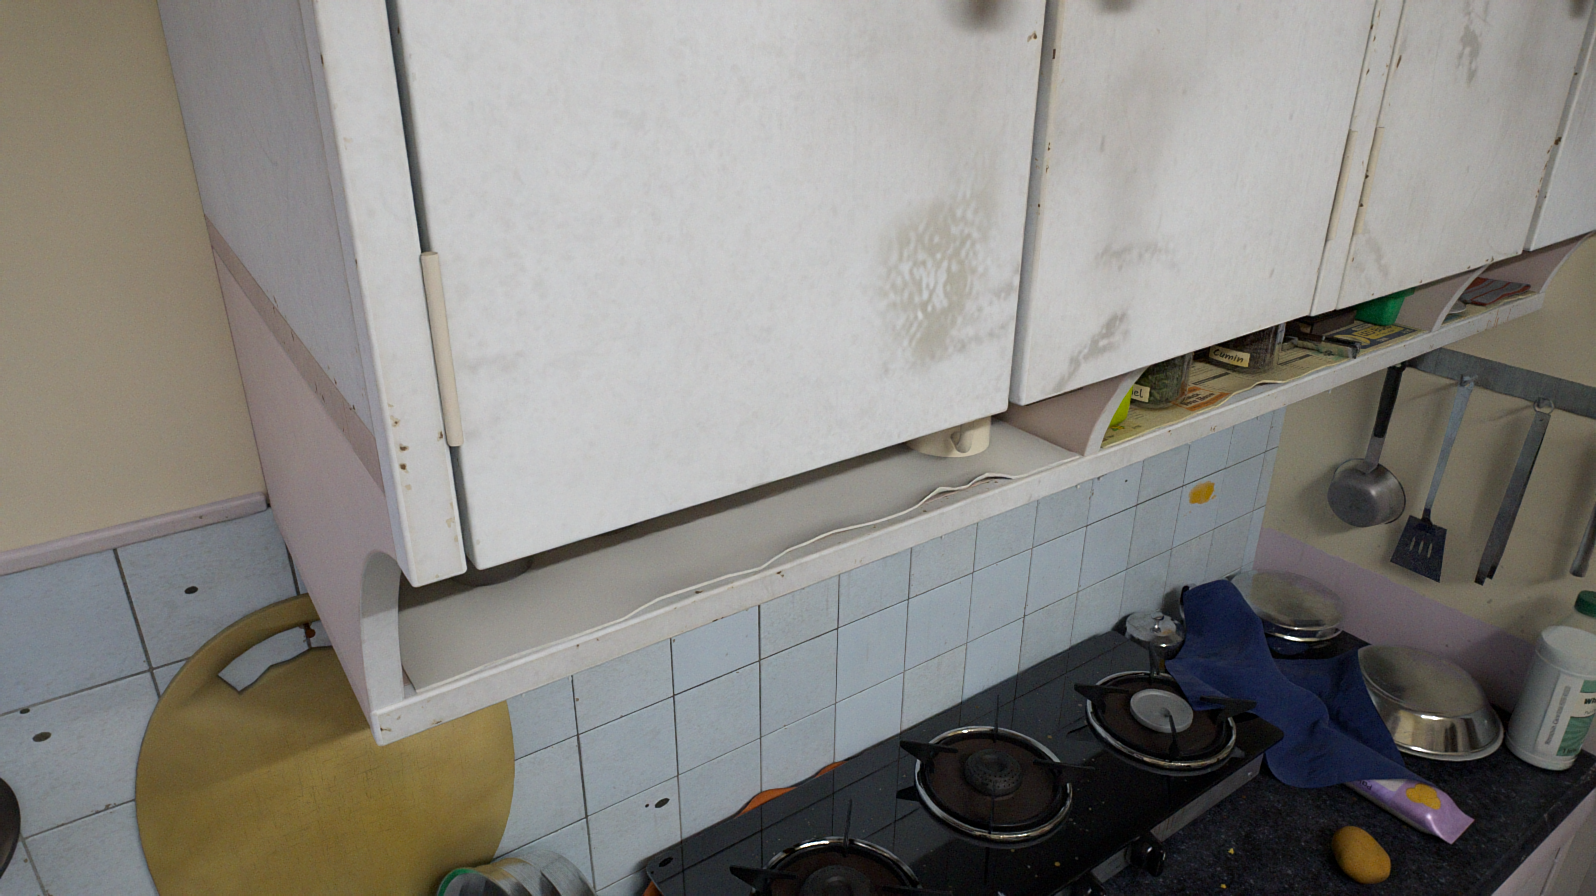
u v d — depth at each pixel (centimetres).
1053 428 85.1
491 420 34.3
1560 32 70.9
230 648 77.6
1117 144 47.2
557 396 35.4
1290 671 150.2
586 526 37.9
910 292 43.4
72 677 72.7
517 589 64.1
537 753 99.4
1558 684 129.6
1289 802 129.2
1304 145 56.8
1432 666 144.5
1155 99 47.8
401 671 53.4
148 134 65.2
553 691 98.0
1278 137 55.0
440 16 29.2
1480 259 75.7
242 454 75.1
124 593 72.9
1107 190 47.9
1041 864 109.3
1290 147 56.0
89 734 74.7
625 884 112.6
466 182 31.2
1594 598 127.3
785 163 37.6
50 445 67.8
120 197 65.5
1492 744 135.3
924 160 41.4
